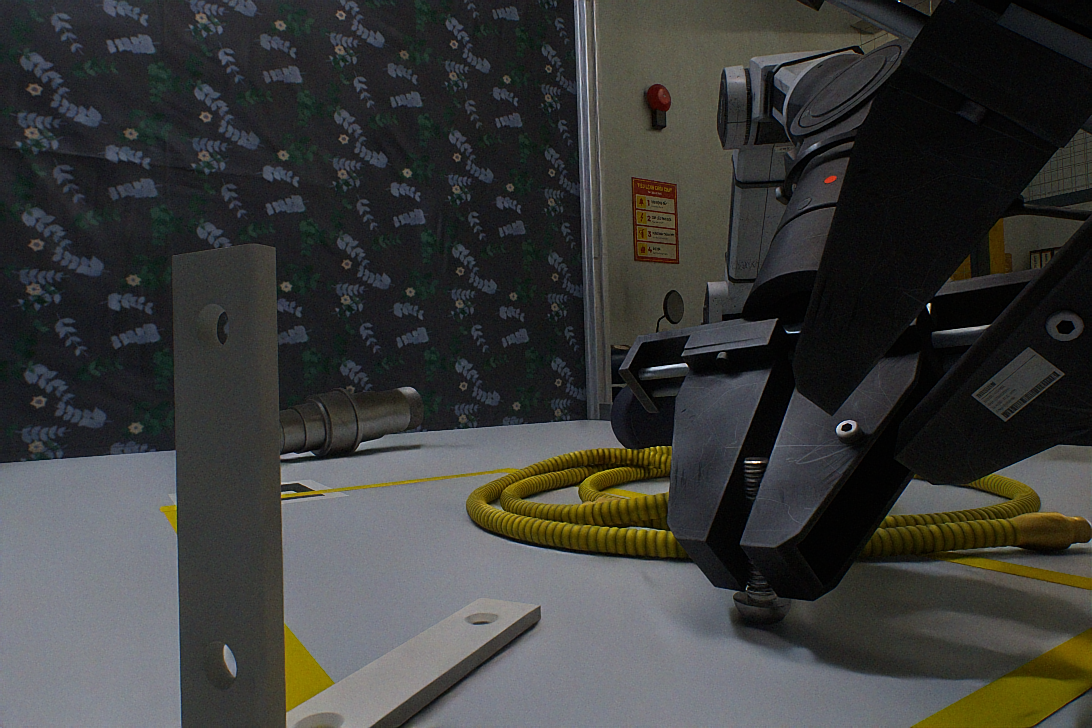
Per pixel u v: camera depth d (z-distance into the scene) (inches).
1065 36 5.12
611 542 10.62
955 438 6.14
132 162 30.29
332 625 8.03
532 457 24.01
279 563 4.51
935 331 7.98
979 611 7.84
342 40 35.60
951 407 6.09
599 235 43.10
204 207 31.80
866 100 10.95
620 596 8.76
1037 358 5.68
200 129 31.82
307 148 34.44
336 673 6.70
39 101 28.54
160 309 30.68
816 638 7.21
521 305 40.93
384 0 36.92
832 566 7.31
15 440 27.73
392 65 37.04
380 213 36.39
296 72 34.27
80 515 15.53
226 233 32.27
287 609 8.65
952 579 9.03
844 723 5.47
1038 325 5.62
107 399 29.48
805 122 12.23
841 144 10.52
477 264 39.42
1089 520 12.09
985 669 6.35
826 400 6.61
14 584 10.12
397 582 9.66
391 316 36.52
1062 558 9.83
